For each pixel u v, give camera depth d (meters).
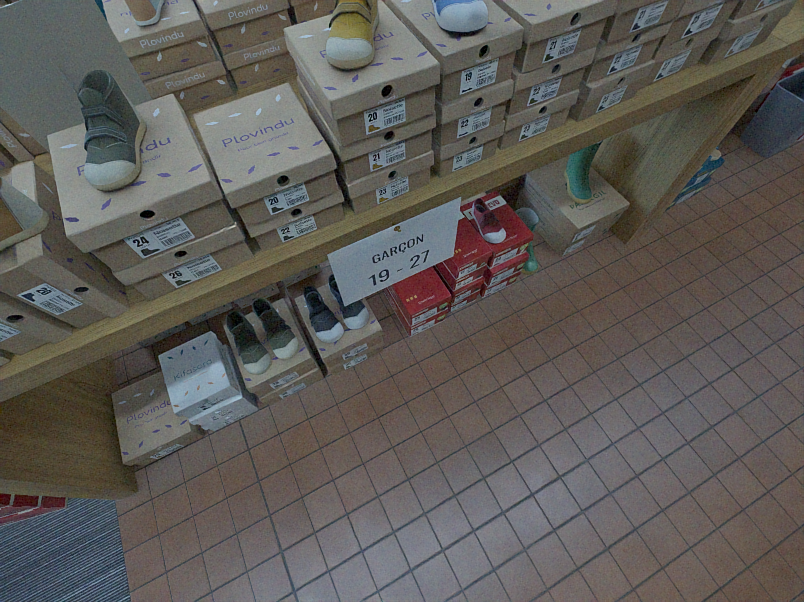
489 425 1.370
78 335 0.681
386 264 0.893
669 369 1.440
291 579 1.182
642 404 1.386
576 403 1.394
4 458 0.900
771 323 1.511
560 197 1.571
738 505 1.235
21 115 0.709
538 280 1.628
